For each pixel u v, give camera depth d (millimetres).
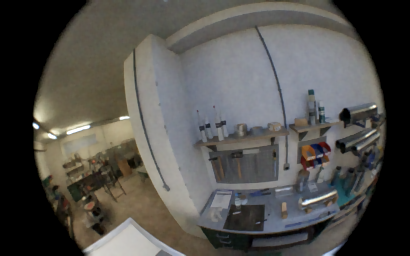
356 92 341
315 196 508
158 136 897
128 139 5452
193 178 1051
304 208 518
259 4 450
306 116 778
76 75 480
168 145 870
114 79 1189
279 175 1003
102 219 1171
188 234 1297
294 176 929
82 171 2380
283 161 960
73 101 815
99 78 910
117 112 3150
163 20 586
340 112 542
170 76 958
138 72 848
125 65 932
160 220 1647
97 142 3634
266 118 951
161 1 353
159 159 971
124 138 5237
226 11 589
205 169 1306
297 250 398
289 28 583
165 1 368
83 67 492
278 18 526
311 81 673
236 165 1157
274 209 746
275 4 384
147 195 2595
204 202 1136
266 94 900
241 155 1035
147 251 432
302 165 803
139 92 889
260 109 955
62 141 1529
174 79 1012
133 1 227
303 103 766
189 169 1023
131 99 968
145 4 318
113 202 2052
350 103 447
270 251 631
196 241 1134
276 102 879
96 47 422
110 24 307
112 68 914
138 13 377
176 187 984
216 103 1108
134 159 5226
